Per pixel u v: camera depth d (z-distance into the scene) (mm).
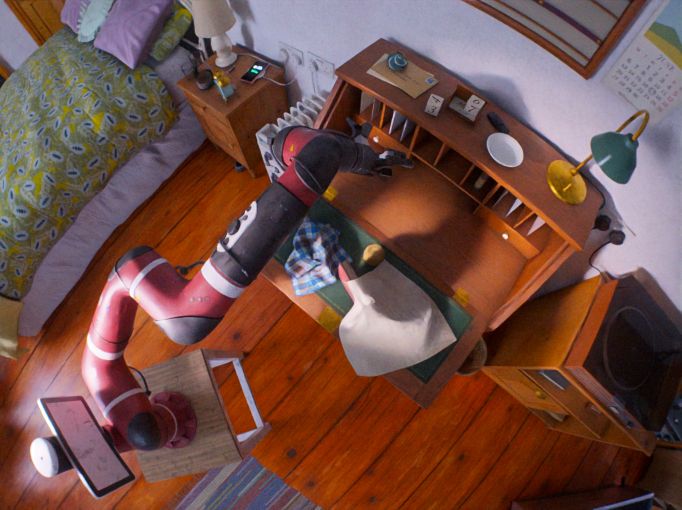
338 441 1493
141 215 1837
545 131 776
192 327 558
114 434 631
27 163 1114
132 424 654
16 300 1281
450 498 1391
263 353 1618
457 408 1535
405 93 806
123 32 1138
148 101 1373
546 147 768
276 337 1642
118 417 645
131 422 654
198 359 1056
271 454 1469
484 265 963
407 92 801
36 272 1385
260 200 550
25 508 1223
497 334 1555
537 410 1439
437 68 841
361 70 830
